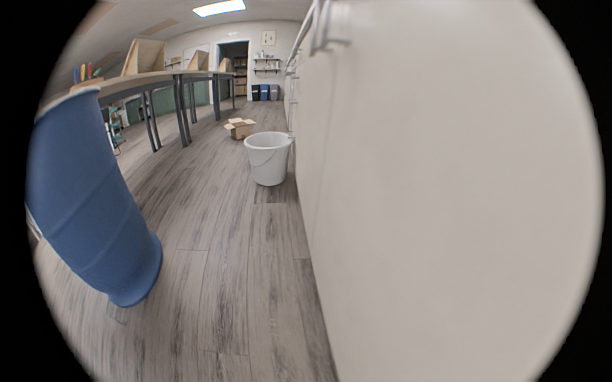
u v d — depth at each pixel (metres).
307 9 2.426
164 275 0.457
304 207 0.659
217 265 0.569
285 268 0.614
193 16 1.678
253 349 0.347
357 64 0.168
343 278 0.255
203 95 3.731
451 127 0.071
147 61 0.555
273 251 0.670
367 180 0.179
